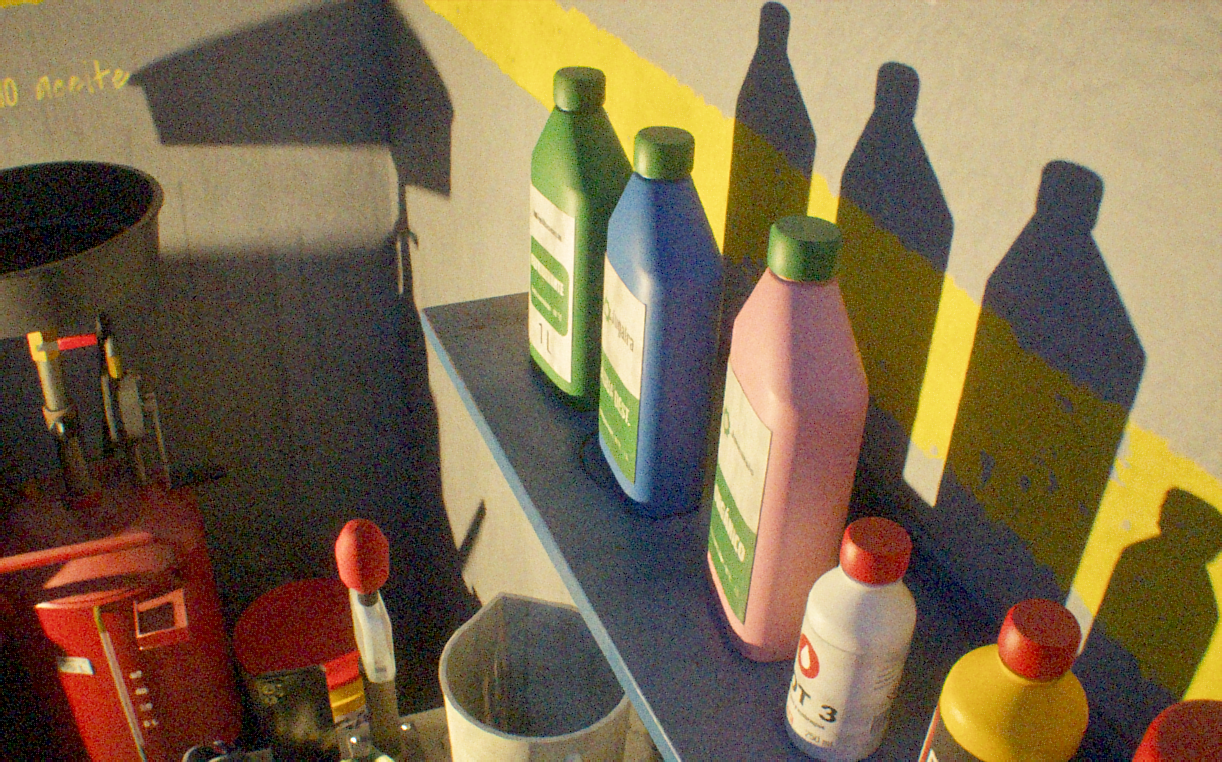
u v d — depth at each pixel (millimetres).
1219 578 502
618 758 1073
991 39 587
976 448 667
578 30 1141
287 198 2121
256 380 2293
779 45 791
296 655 2075
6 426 2118
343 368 2359
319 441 2427
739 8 833
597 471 821
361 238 2225
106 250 1443
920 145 665
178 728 1909
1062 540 607
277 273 2192
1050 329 589
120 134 1930
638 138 690
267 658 2063
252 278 2176
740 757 602
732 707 633
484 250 1620
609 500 792
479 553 2005
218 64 1938
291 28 1957
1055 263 576
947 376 683
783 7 776
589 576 724
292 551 2547
